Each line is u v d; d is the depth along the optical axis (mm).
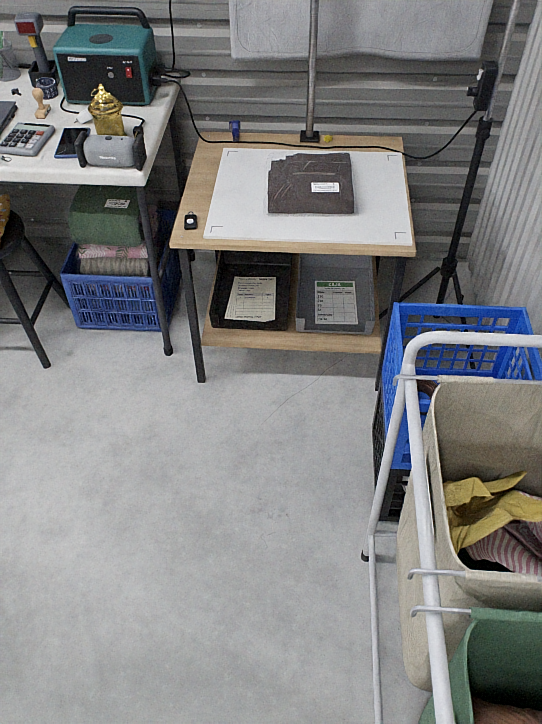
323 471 1944
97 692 1539
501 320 2094
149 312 2281
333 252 1715
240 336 2091
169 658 1588
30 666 1580
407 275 2553
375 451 1943
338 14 1916
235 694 1533
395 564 1745
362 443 2012
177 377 2203
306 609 1665
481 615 849
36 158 1757
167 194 2509
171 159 2396
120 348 2298
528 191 1895
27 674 1568
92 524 1833
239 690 1538
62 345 2310
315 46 1876
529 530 1331
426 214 2471
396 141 2076
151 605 1676
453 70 2070
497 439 1246
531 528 1236
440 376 1126
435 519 1035
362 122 2237
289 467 1955
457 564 913
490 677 1033
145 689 1542
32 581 1723
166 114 1941
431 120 2213
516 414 1188
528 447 1262
